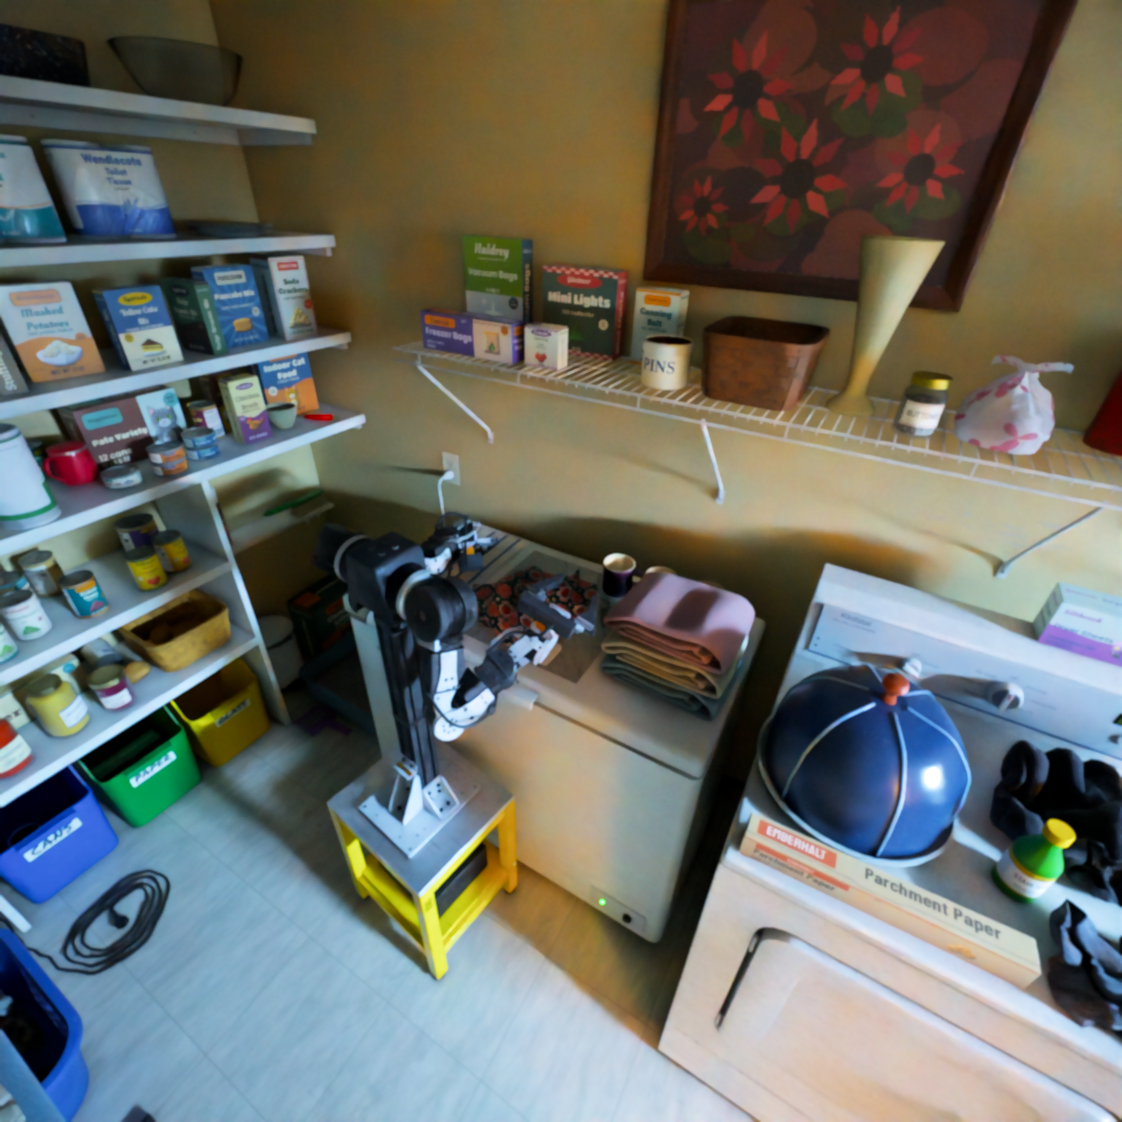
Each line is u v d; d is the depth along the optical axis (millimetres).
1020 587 1250
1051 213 963
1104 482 1093
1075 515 1140
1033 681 1078
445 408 1870
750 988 1026
